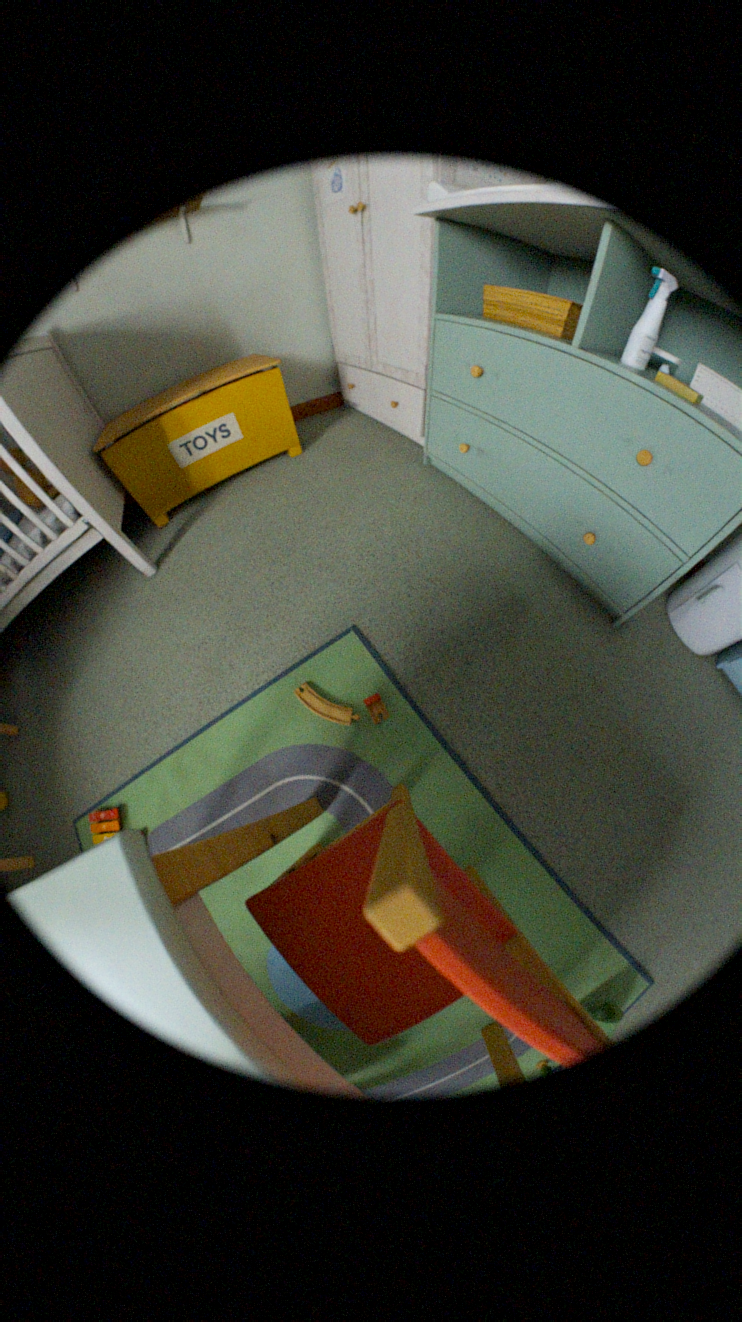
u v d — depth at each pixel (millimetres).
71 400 506
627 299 290
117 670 684
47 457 369
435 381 754
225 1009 67
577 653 689
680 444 334
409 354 812
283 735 607
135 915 85
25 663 689
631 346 328
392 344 834
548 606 759
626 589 625
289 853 484
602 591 702
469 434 797
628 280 245
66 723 590
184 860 155
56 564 583
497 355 534
